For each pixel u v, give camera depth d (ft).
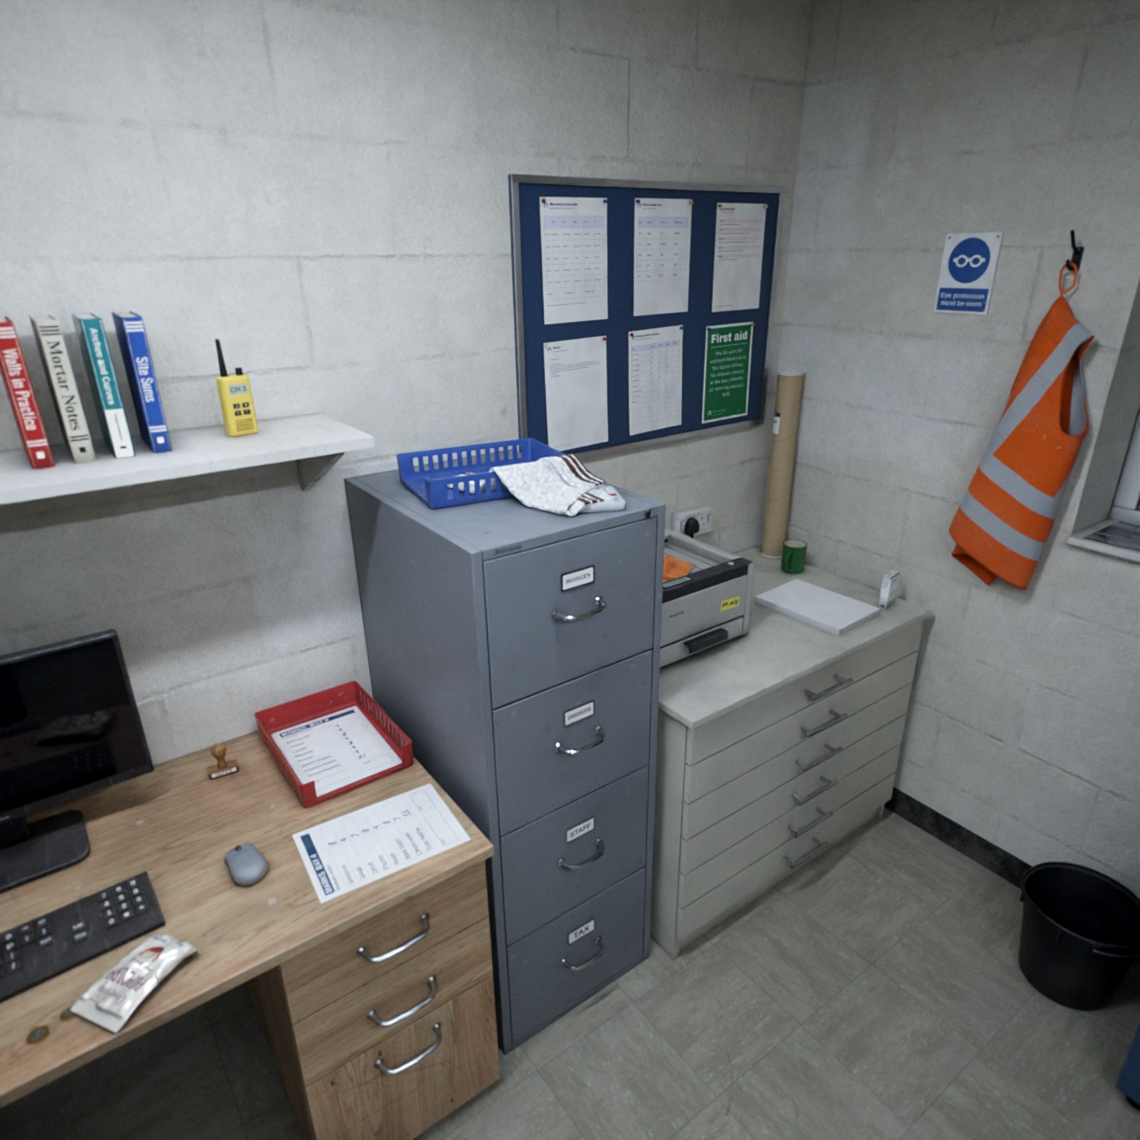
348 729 6.227
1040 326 6.292
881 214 7.265
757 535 9.358
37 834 5.125
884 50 6.901
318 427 5.280
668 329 7.461
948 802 8.212
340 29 5.091
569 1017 6.525
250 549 5.788
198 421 5.308
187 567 5.563
